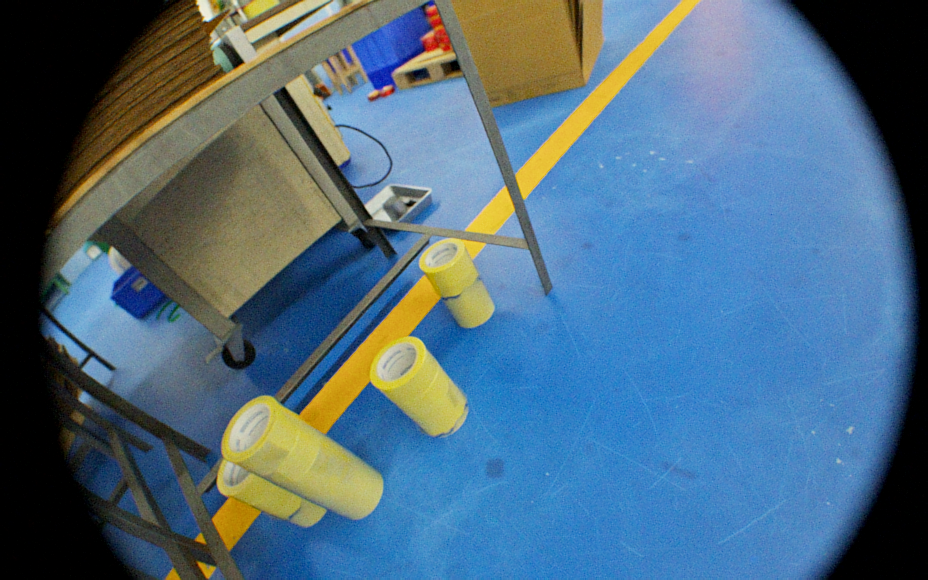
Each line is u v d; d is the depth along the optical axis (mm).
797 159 877
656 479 555
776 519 456
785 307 648
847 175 780
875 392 493
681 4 2107
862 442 462
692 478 536
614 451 607
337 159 1134
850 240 675
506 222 1159
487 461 678
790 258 708
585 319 806
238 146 948
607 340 751
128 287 1821
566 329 807
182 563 577
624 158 1156
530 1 1434
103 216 284
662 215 927
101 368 1721
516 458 662
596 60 1858
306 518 697
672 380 648
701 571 455
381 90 3334
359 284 1239
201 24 453
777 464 500
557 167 1265
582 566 515
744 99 1143
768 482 490
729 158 976
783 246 732
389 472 736
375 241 1231
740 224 814
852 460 455
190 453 914
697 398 611
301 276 1439
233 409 1055
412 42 3122
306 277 1417
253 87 353
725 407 583
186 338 1497
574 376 726
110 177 281
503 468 658
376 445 790
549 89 1730
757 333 640
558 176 1225
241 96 347
